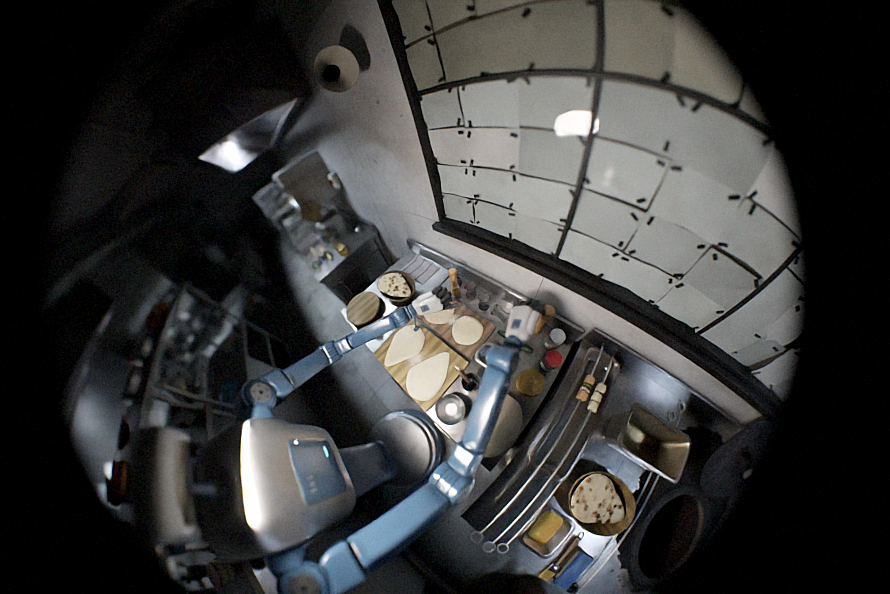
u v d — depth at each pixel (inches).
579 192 15.62
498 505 16.72
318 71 15.30
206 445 9.44
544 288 28.78
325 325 91.67
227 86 17.86
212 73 14.14
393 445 43.88
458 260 43.36
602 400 19.39
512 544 12.47
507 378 19.24
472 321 36.63
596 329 24.02
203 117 18.03
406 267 52.03
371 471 31.57
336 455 18.53
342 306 96.51
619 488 11.55
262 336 71.26
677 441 9.71
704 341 9.93
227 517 5.28
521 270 30.31
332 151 46.81
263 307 105.45
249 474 8.60
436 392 30.35
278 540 5.86
